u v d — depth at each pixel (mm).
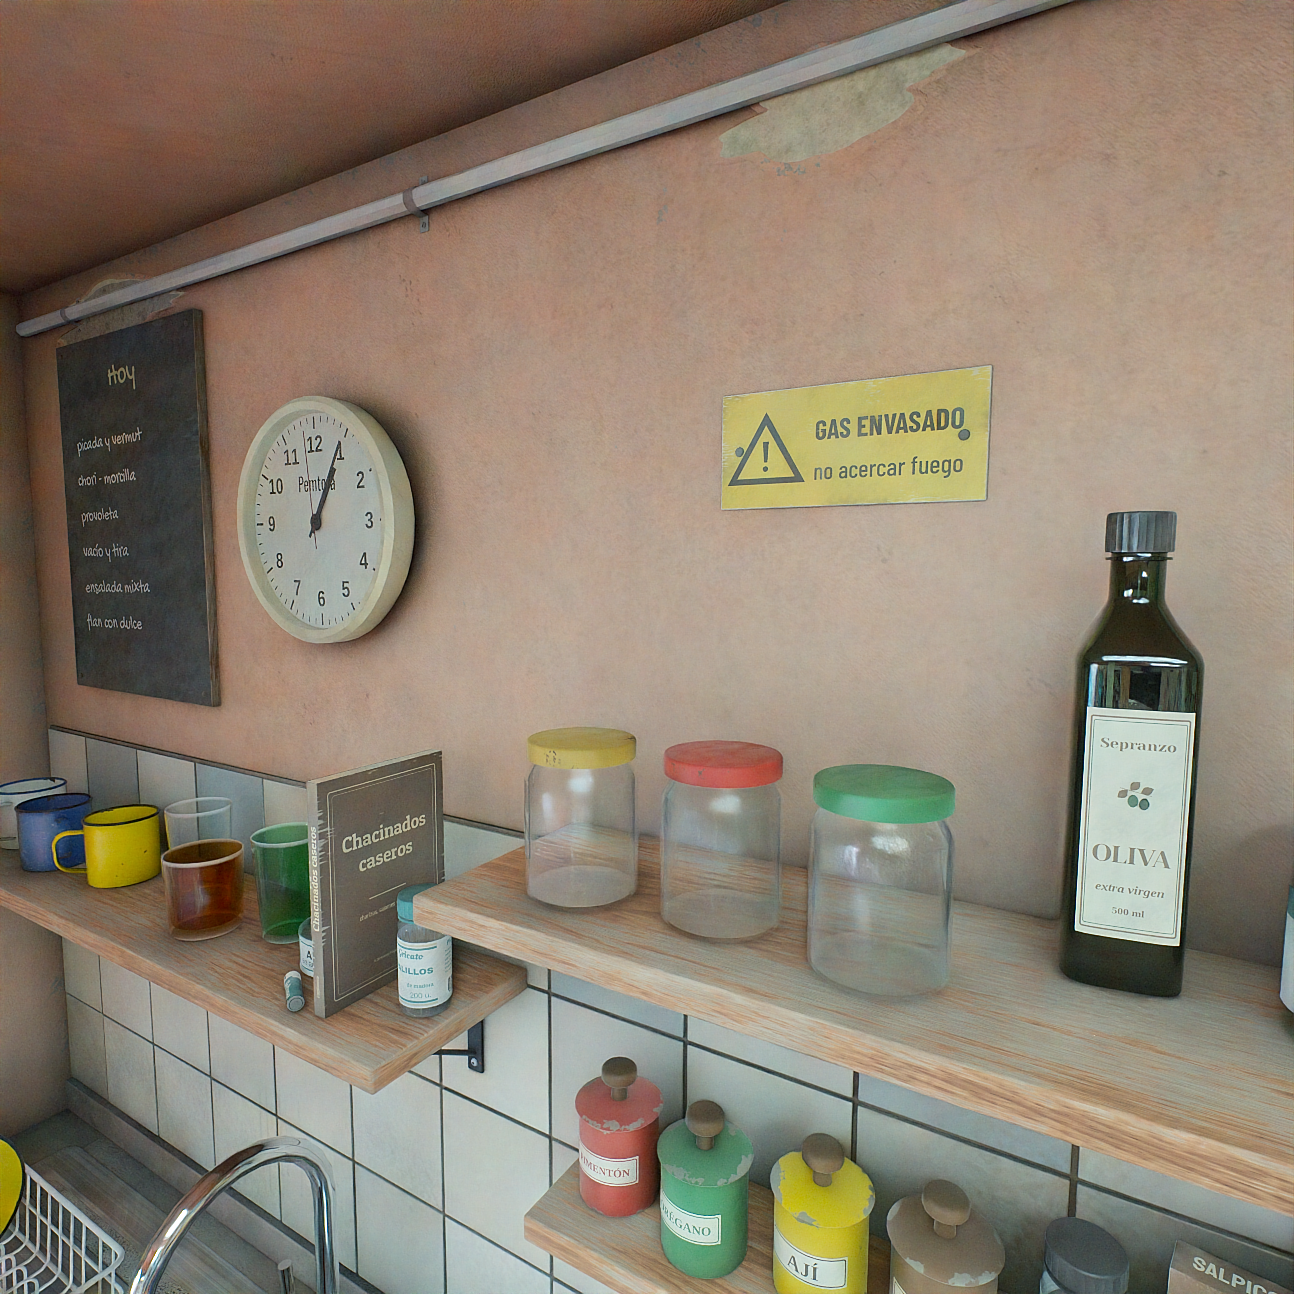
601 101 680
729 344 637
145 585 1100
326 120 753
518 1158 819
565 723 753
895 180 562
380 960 750
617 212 680
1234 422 474
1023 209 522
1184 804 426
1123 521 439
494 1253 849
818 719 623
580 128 693
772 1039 431
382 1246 948
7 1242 1090
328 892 696
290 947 830
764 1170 670
